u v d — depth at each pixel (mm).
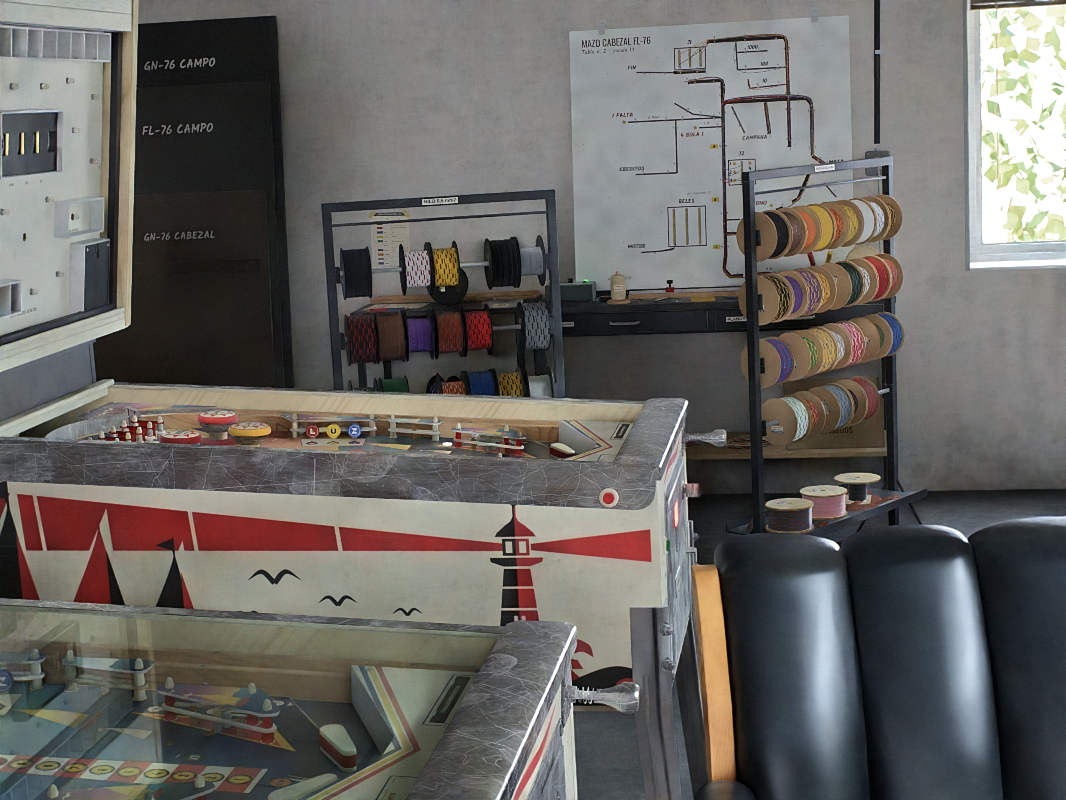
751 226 4918
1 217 3009
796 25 6316
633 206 6422
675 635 2862
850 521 5185
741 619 2271
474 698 1674
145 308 6741
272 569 2839
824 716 2225
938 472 6533
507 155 6580
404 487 2779
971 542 2365
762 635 2254
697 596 2305
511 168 6586
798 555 2313
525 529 2762
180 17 6683
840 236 5193
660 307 6125
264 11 6629
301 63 6641
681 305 6113
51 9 3006
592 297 6300
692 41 6376
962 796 2227
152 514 2855
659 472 2706
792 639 2251
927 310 6439
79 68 3269
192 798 1540
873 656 2277
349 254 4881
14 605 1976
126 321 3464
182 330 6724
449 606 2803
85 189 3347
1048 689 2236
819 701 2229
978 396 6463
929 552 2321
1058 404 6424
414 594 2809
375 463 2780
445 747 1551
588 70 6439
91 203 3372
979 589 2322
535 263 4981
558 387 5076
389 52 6583
